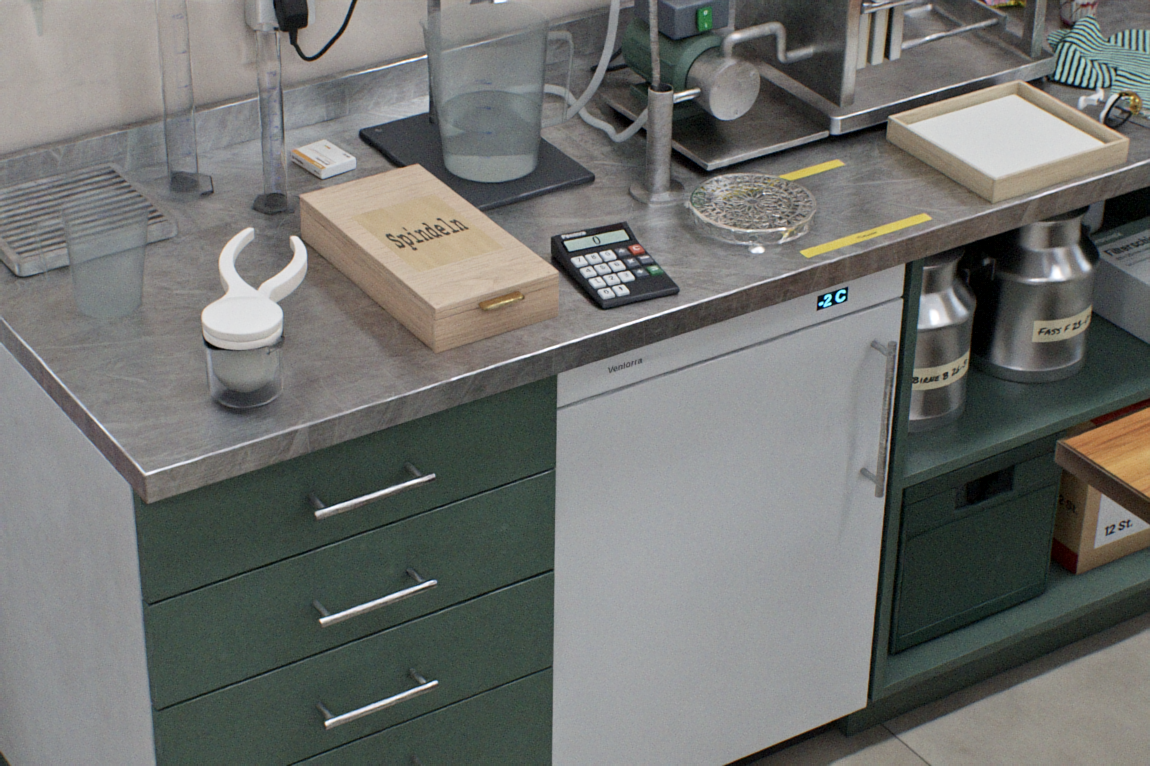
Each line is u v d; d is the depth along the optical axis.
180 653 3.092
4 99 3.411
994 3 4.024
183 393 3.060
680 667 3.615
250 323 2.986
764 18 3.717
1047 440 3.905
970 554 3.928
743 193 3.447
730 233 3.369
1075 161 3.536
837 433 3.574
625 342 3.219
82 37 3.432
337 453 3.084
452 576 3.274
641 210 3.459
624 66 3.787
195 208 3.449
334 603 3.188
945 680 4.036
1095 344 4.011
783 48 3.608
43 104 3.445
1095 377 3.929
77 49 3.436
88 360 3.120
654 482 3.424
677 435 3.408
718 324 3.358
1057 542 4.139
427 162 3.547
